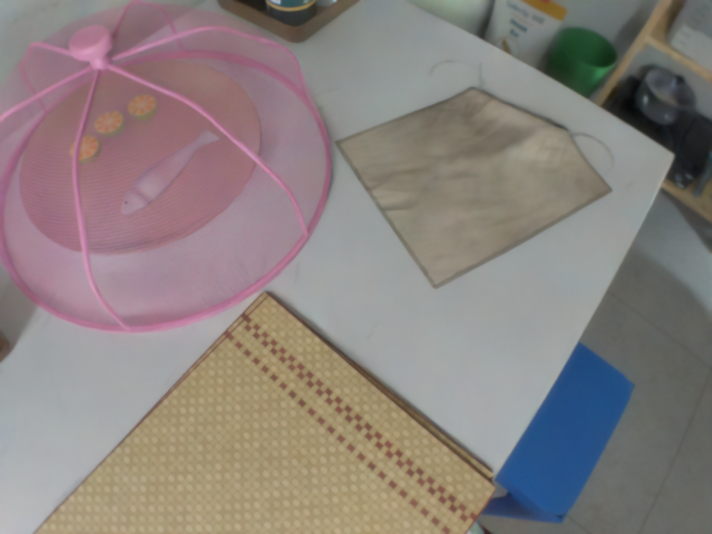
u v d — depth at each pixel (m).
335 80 0.468
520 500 0.588
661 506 0.934
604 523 0.921
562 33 1.245
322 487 0.296
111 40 0.275
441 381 0.335
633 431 1.011
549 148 0.428
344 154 0.424
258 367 0.330
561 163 0.427
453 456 0.307
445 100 0.459
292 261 0.374
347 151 0.425
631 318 1.138
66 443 0.305
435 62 0.486
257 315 0.347
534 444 0.577
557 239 0.392
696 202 1.168
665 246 1.239
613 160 0.435
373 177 0.413
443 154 0.427
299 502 0.291
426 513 0.290
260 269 0.370
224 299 0.358
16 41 0.381
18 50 0.389
